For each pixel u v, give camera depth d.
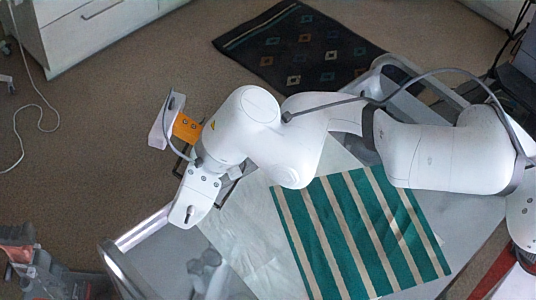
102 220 1.863
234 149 0.717
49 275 1.353
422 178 0.646
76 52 2.227
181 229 1.025
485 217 1.082
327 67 2.428
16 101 2.201
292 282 0.969
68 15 2.060
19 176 1.953
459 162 0.620
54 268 1.396
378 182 1.120
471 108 0.690
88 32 2.209
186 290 0.946
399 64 1.244
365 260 1.004
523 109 1.274
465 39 2.672
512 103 1.289
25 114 2.156
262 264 0.988
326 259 1.002
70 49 2.188
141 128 2.141
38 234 1.803
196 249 1.000
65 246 1.784
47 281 1.381
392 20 2.711
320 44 2.529
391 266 0.998
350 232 1.041
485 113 0.665
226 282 0.962
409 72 1.233
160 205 1.921
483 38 2.697
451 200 1.105
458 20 2.778
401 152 0.644
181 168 2.030
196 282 0.957
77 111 2.181
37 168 1.984
